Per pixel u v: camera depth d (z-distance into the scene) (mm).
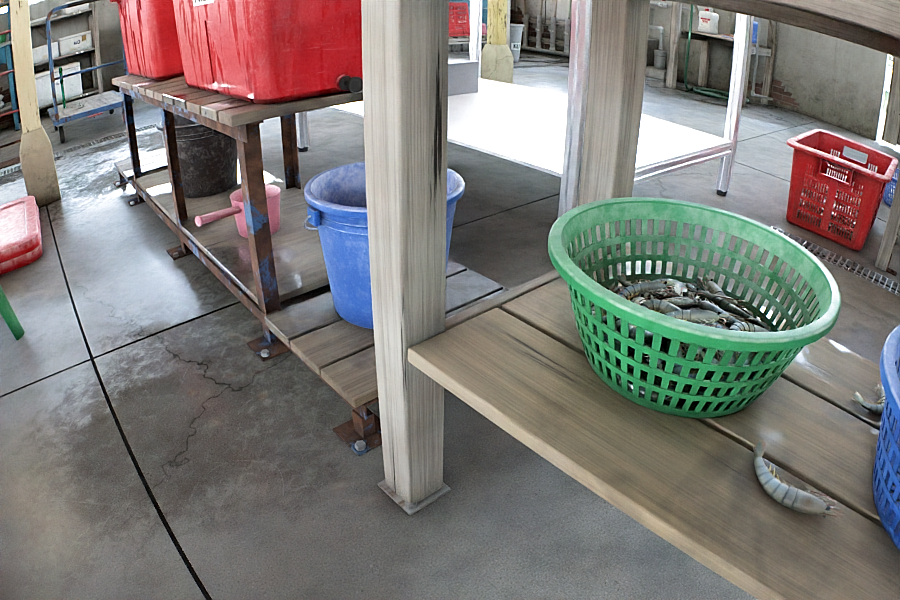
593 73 786
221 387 1068
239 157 1003
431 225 627
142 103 4087
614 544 764
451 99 2323
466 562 747
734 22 4521
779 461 499
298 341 1034
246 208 1051
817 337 454
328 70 989
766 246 657
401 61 513
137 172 1947
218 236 1445
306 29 917
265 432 967
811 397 580
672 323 462
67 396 1011
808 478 474
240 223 1409
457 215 1812
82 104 3361
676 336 462
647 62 5259
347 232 955
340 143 2576
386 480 859
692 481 486
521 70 4867
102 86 4441
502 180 2116
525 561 747
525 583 714
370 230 648
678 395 531
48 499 773
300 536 778
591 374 632
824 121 4210
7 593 591
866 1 208
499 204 1900
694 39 4590
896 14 197
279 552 749
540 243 1640
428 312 680
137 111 3772
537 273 1482
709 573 700
